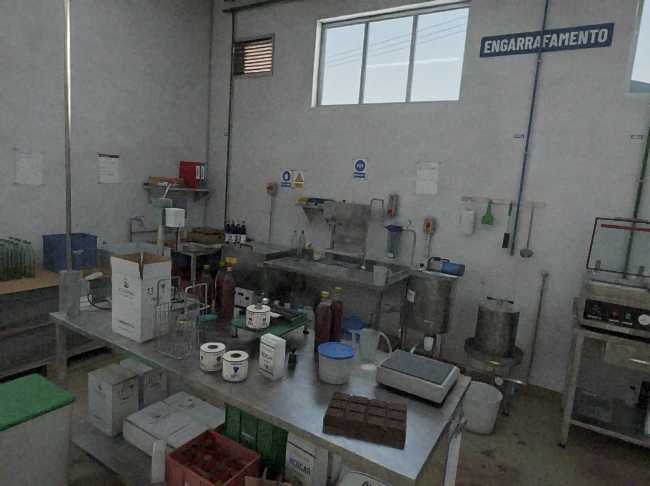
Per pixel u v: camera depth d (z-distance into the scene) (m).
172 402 2.404
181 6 4.676
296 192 4.608
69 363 3.384
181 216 2.262
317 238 4.509
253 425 2.042
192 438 1.971
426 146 3.797
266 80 4.703
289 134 4.595
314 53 4.343
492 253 3.569
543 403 3.364
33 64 3.512
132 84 4.299
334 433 1.315
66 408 1.901
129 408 2.300
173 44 4.654
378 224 4.113
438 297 3.309
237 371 1.588
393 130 3.952
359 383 1.659
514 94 3.380
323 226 4.456
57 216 3.842
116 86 4.156
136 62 4.304
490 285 3.598
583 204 3.190
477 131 3.554
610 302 2.600
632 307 2.540
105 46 4.009
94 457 2.076
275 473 2.028
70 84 3.784
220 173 5.201
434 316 3.332
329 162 4.353
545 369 3.422
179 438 2.085
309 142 4.464
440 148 3.731
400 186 3.960
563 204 3.260
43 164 3.682
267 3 4.543
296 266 3.923
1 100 3.354
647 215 2.989
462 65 3.678
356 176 4.196
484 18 3.453
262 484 1.742
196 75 4.984
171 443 2.042
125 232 4.459
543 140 3.297
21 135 3.507
